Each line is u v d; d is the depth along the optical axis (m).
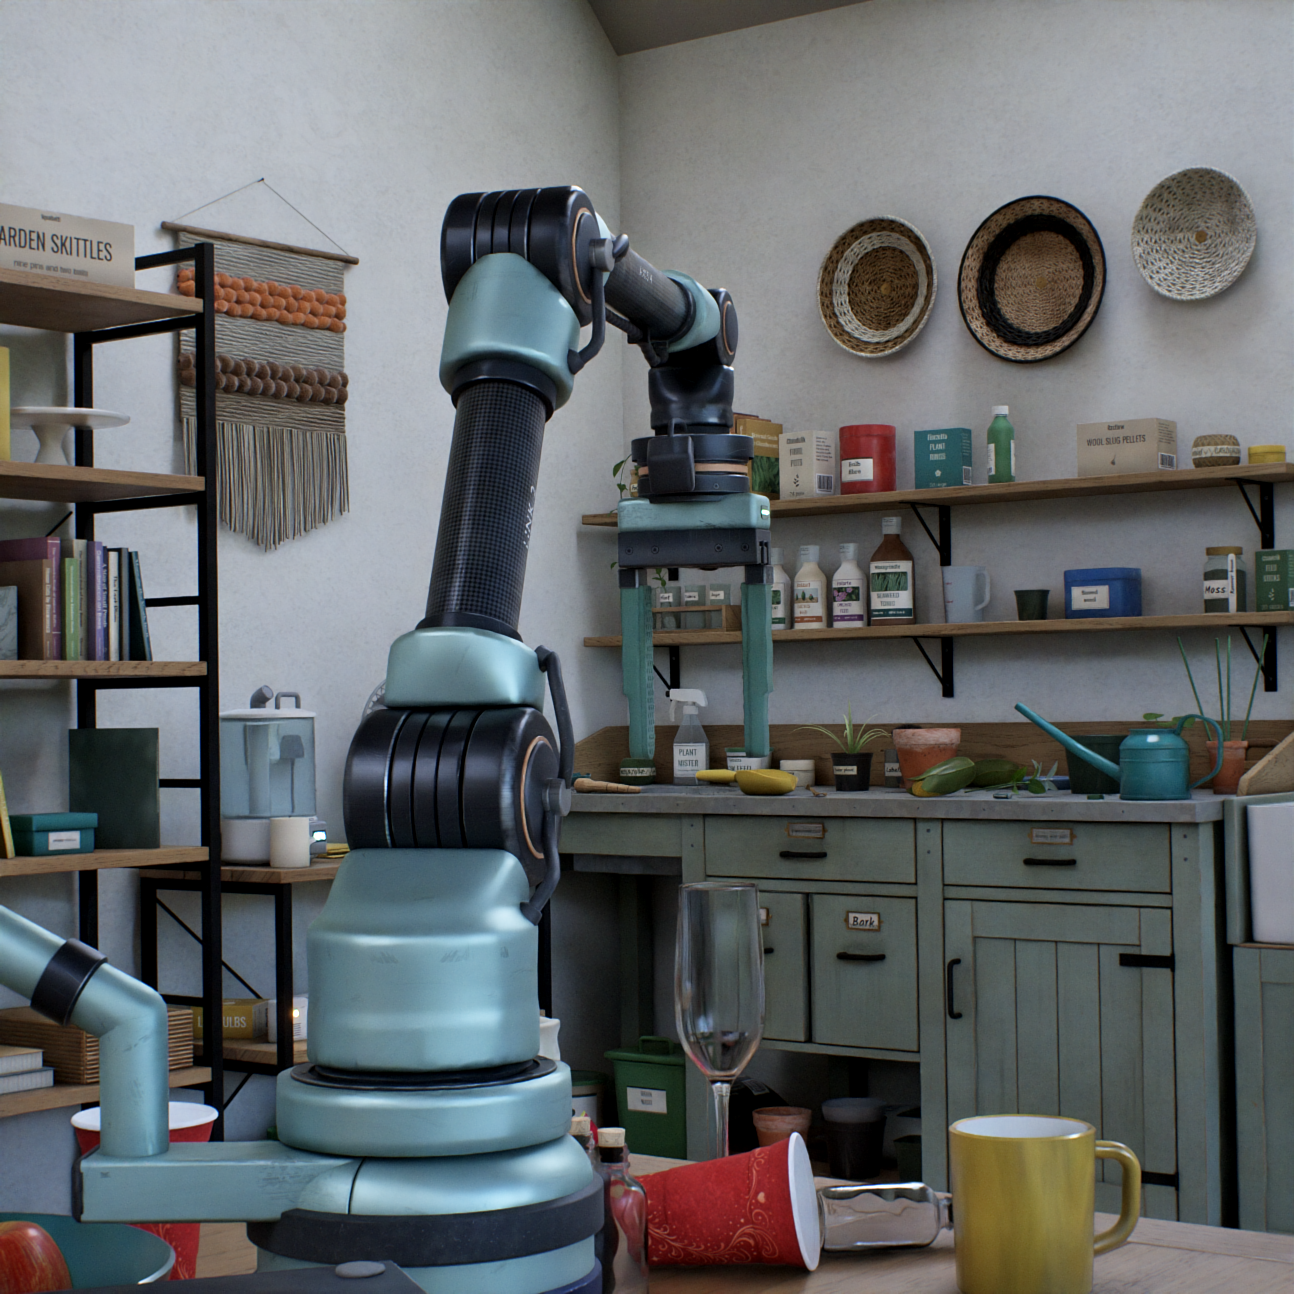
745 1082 5.385
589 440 5.704
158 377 4.679
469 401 1.064
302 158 4.996
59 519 4.484
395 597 5.177
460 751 0.979
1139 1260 1.457
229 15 4.848
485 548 1.029
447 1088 0.921
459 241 1.089
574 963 5.610
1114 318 5.026
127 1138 0.929
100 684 4.435
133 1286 0.724
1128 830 4.346
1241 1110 4.294
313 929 0.955
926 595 5.293
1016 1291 1.346
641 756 1.409
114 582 4.162
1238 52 4.866
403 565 5.199
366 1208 0.907
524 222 1.083
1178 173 4.890
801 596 5.331
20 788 4.398
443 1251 0.901
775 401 5.539
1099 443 4.875
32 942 0.936
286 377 4.898
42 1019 4.348
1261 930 4.293
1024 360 5.088
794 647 5.501
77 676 4.165
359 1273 0.731
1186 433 4.926
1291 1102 4.246
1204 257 4.900
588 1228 0.943
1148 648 4.973
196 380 4.284
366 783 0.984
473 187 5.408
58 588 4.085
